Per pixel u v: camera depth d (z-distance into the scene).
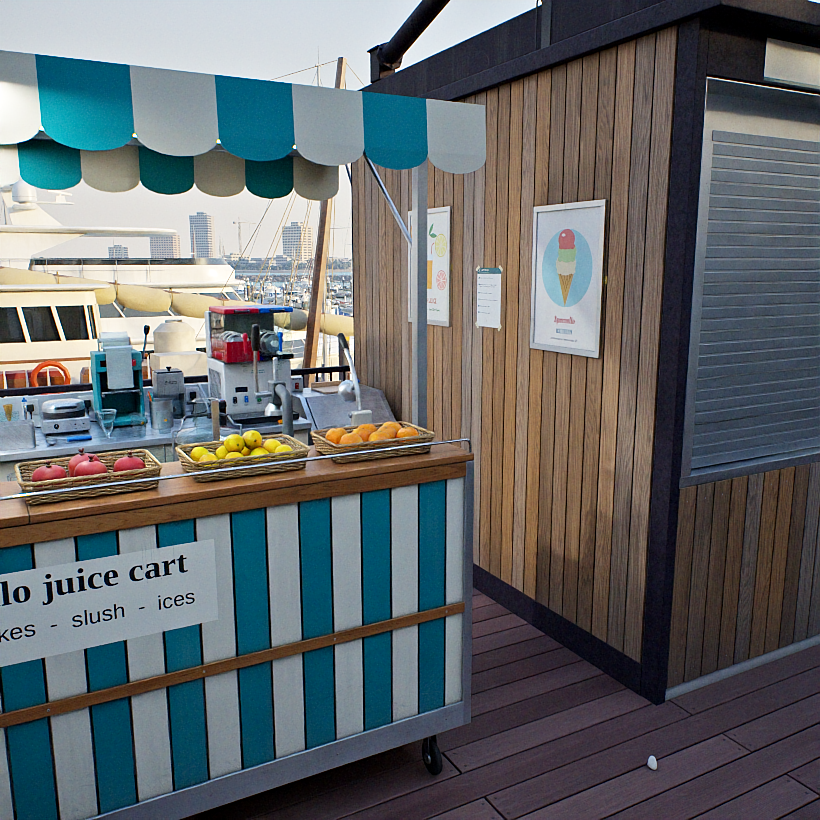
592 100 3.151
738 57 2.778
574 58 3.199
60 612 1.979
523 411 3.756
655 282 2.945
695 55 2.691
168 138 1.869
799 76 2.944
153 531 2.060
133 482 2.009
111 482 2.146
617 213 3.086
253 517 2.189
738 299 3.040
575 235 3.305
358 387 2.899
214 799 2.265
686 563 3.091
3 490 2.098
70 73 1.755
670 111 2.808
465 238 4.064
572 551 3.526
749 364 3.148
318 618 2.343
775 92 2.959
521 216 3.630
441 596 2.551
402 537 2.440
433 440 2.685
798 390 3.343
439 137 2.219
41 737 2.008
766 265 3.073
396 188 4.675
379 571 2.420
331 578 2.358
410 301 4.629
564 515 3.552
